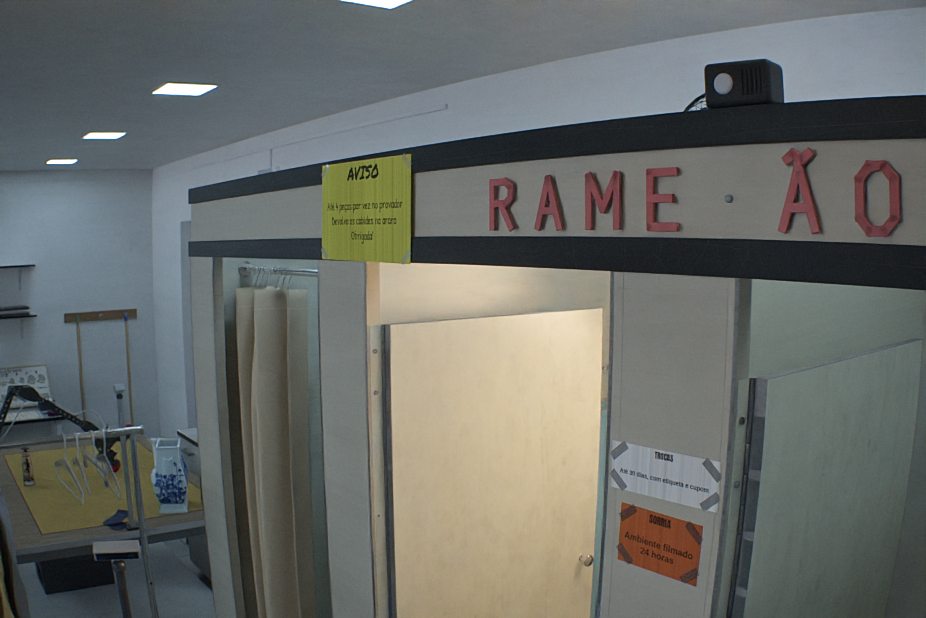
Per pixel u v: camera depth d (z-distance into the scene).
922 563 1.615
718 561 0.920
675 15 1.878
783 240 0.829
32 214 5.249
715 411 0.920
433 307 1.712
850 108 0.744
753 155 0.857
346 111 3.508
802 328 1.185
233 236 2.000
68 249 5.457
